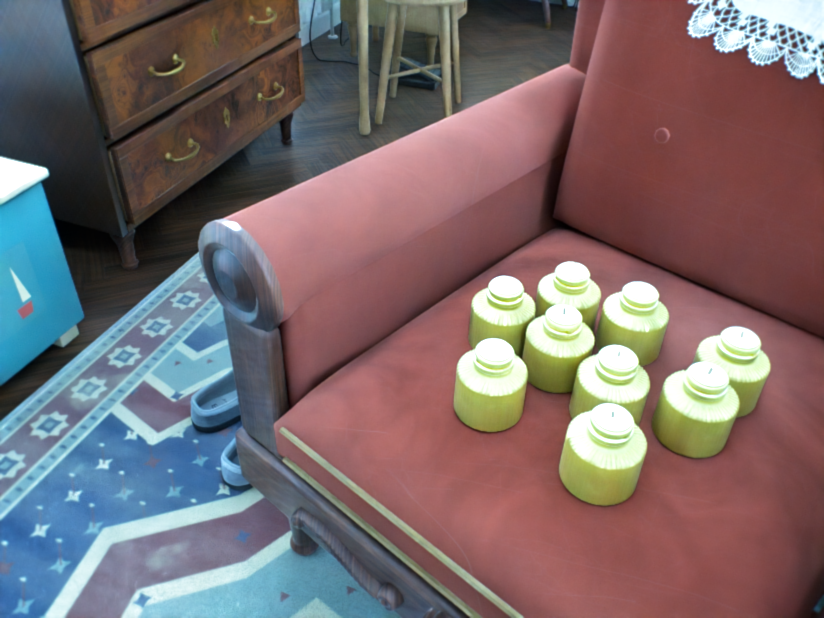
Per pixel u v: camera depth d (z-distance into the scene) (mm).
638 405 769
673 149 972
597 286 914
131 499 1253
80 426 1381
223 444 1353
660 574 672
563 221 1152
